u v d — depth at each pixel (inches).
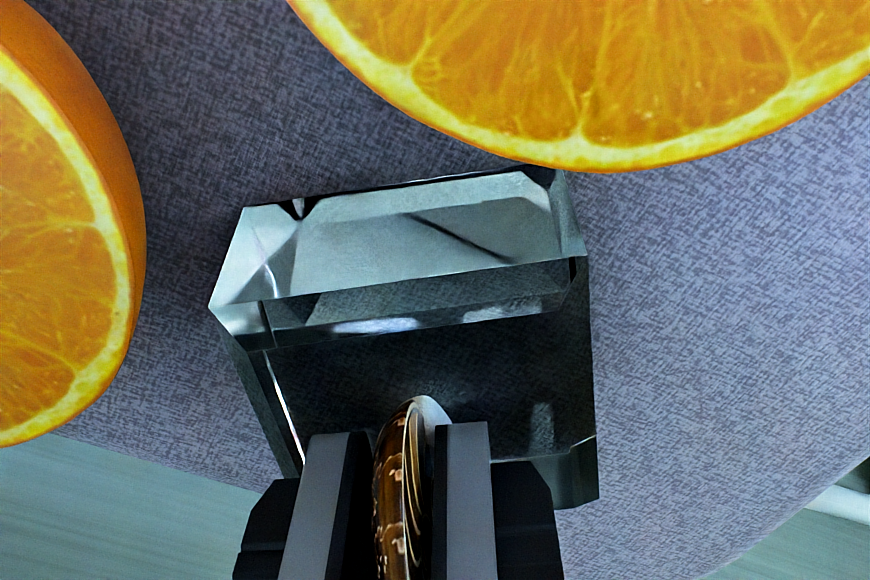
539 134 3.12
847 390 5.77
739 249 4.96
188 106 4.32
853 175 4.63
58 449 8.39
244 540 3.49
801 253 4.99
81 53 4.13
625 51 2.91
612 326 5.36
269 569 3.33
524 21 2.84
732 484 6.46
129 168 3.57
